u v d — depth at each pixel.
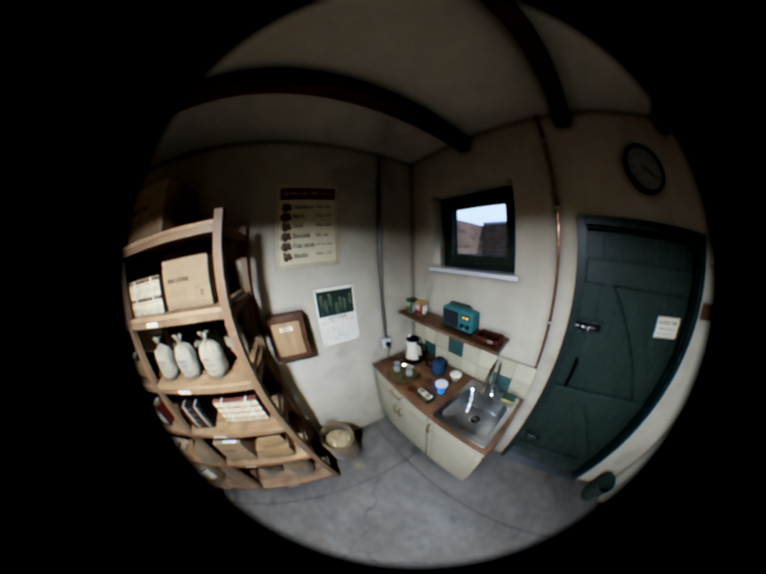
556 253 0.657
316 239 0.960
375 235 1.250
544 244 0.701
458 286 1.171
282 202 0.765
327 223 0.993
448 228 1.323
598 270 0.520
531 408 0.743
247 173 0.549
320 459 0.557
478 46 0.169
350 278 1.158
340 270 1.102
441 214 1.343
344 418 1.154
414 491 0.577
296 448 0.525
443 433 0.739
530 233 0.751
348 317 1.166
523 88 0.337
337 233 1.050
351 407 1.208
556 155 0.527
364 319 1.262
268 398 0.439
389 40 0.163
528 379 0.780
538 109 0.442
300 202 0.845
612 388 0.370
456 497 0.482
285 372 0.840
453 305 1.117
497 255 1.074
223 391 0.273
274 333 0.734
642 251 0.300
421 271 1.451
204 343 0.285
